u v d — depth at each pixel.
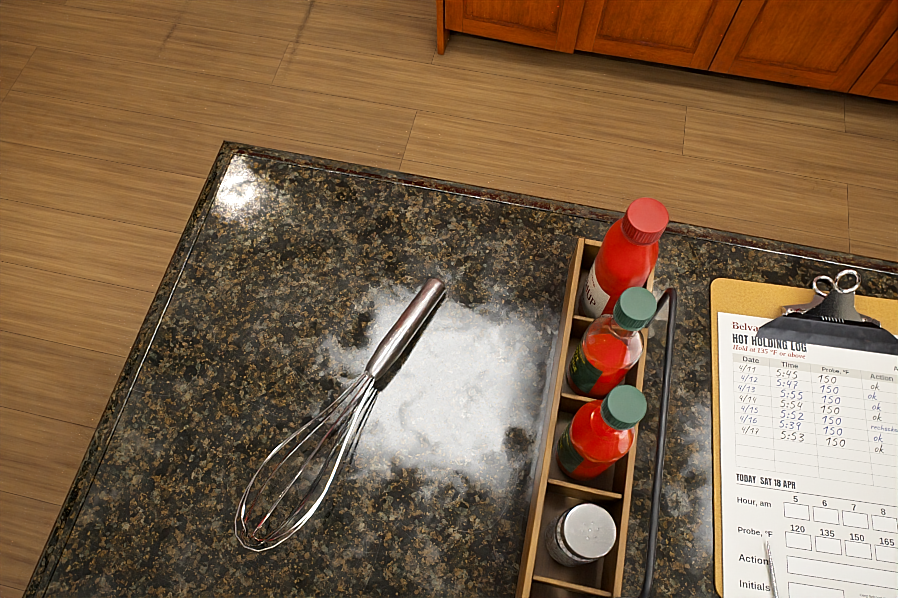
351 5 2.089
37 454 1.510
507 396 0.621
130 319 1.648
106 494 0.586
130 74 1.979
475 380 0.627
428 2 2.091
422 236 0.693
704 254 0.681
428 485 0.587
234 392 0.624
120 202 1.791
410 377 0.629
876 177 1.804
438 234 0.694
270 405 0.619
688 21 1.708
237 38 2.035
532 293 0.664
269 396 0.623
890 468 0.585
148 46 2.025
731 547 0.559
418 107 1.917
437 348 0.641
